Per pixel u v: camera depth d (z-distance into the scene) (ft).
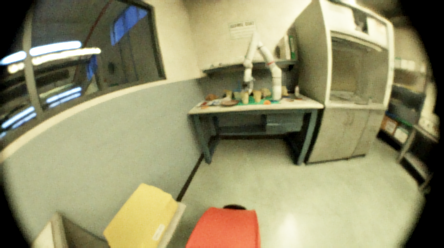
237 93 3.866
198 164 4.966
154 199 1.566
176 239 2.076
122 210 1.265
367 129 1.898
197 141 5.027
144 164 2.218
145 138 2.327
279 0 2.465
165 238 1.176
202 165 5.043
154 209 1.377
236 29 3.759
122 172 1.632
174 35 3.130
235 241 0.726
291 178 3.346
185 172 3.908
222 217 1.141
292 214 2.186
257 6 2.940
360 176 1.877
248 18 3.367
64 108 0.676
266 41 3.707
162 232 1.224
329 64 1.823
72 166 0.728
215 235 0.823
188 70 4.278
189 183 4.070
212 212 1.288
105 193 1.173
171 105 3.322
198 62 4.997
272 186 3.311
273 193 3.051
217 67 4.087
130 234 0.895
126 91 1.802
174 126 3.464
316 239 1.232
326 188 2.382
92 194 0.932
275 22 3.126
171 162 3.203
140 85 2.146
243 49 4.178
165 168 2.912
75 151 0.820
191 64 4.502
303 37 2.604
